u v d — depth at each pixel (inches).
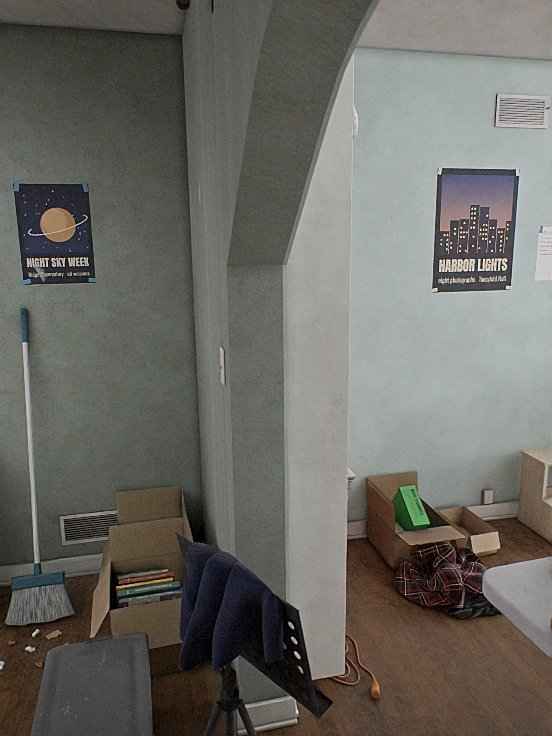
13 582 92.55
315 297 65.99
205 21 64.50
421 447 119.38
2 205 92.00
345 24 36.96
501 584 53.48
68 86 90.70
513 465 125.75
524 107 108.86
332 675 77.52
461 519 123.14
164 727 72.71
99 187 94.78
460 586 94.59
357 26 37.25
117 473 105.47
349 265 66.15
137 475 106.43
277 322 62.46
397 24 89.65
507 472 125.76
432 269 111.67
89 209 95.09
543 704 75.49
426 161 106.89
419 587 99.46
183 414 106.07
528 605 50.30
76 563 106.54
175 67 93.72
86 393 101.19
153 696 77.78
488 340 117.83
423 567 105.87
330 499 71.88
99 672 67.25
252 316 61.68
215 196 65.19
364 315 110.35
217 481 81.51
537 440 125.86
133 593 82.58
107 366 101.07
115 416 103.22
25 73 88.97
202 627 55.95
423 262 110.93
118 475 105.59
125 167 95.07
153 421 105.02
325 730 71.91
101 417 102.67
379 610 95.50
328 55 39.65
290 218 54.95
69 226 94.93
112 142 93.84
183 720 73.75
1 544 103.20
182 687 79.31
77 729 59.28
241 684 70.94
